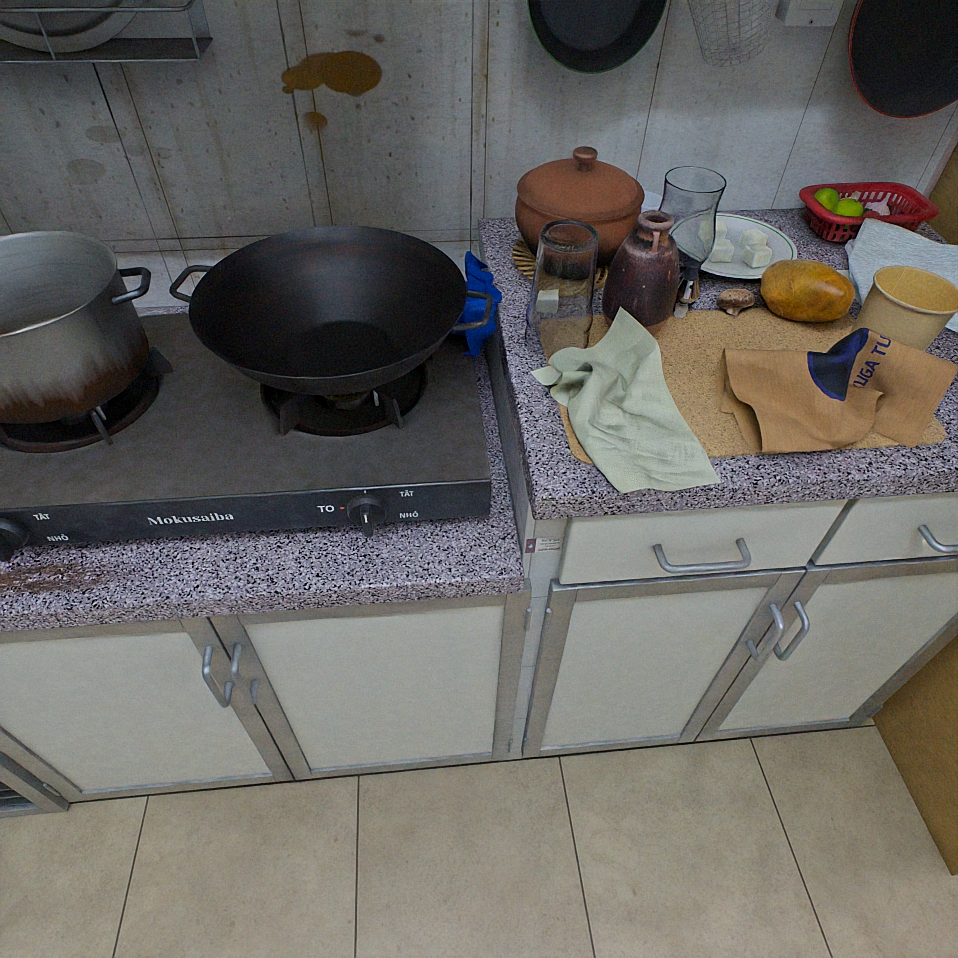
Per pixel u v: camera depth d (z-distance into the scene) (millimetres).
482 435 843
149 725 1039
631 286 802
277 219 1089
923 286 878
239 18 885
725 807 1293
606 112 1018
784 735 1390
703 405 803
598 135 1041
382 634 907
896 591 962
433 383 909
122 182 1022
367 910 1169
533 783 1317
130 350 813
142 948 1127
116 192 1032
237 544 834
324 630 885
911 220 1041
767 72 999
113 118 956
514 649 963
